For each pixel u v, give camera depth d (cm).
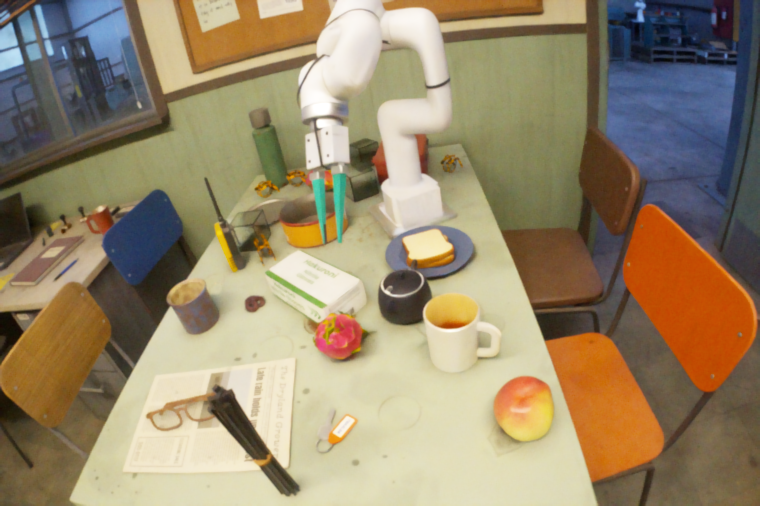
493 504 40.9
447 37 121.7
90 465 50.5
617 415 73.9
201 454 51.9
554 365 89.4
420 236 87.3
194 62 125.2
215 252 103.9
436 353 58.3
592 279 111.6
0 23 104.1
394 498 43.9
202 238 167.5
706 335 55.4
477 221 94.7
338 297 70.1
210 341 74.0
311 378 62.9
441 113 80.9
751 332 44.8
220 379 64.6
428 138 141.9
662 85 460.1
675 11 781.3
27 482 115.4
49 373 73.6
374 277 83.2
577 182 148.9
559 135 138.9
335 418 55.7
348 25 58.4
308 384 62.0
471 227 93.0
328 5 116.1
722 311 51.8
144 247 124.7
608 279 172.9
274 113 137.7
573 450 44.3
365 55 58.4
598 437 71.0
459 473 45.4
